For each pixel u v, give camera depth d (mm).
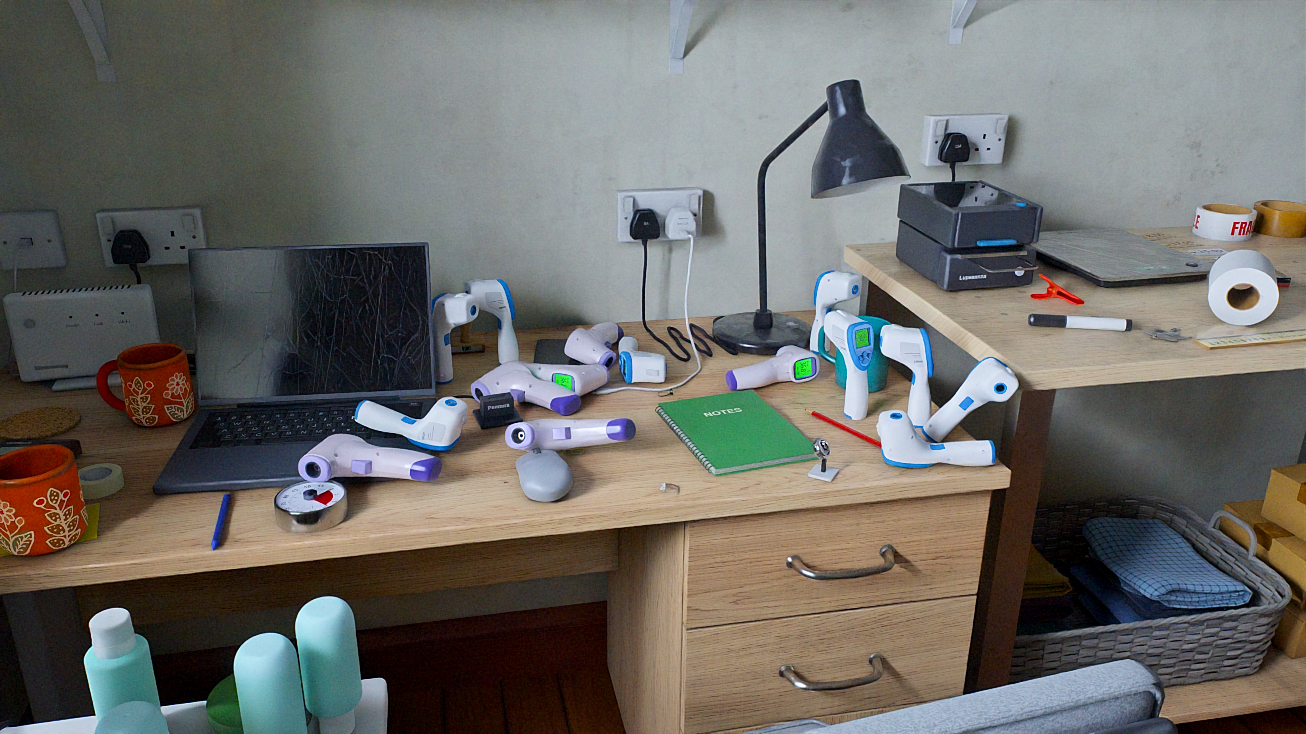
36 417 1442
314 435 1374
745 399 1500
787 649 1385
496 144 1697
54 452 1162
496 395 1452
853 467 1334
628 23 1671
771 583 1340
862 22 1749
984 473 1323
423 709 1989
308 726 878
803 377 1583
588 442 1318
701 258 1844
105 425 1434
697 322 1834
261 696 776
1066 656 1672
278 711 786
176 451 1330
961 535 1375
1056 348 1399
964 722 682
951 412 1372
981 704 694
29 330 1518
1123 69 1880
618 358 1674
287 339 1453
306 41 1583
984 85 1836
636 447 1382
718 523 1289
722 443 1368
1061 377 1340
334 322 1460
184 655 1912
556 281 1804
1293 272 1725
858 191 1534
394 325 1472
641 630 1654
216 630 1913
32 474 1168
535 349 1688
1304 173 2039
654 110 1730
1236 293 1546
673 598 1394
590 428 1312
